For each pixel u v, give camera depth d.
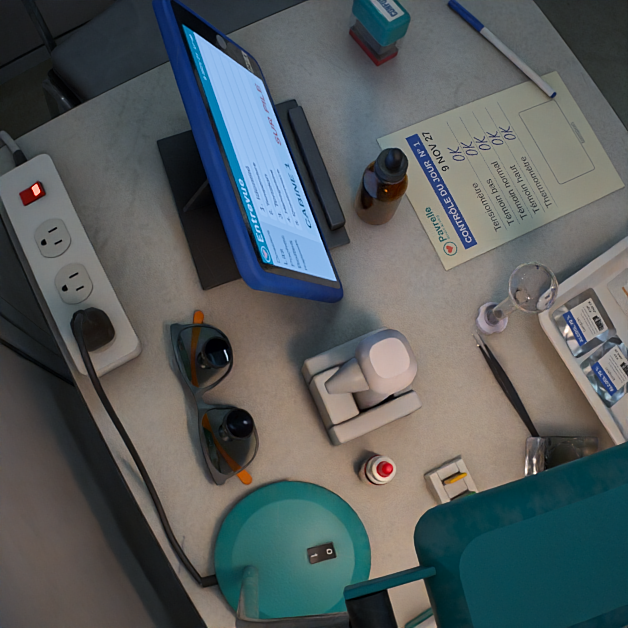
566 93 0.731
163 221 0.668
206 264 0.656
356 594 0.284
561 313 0.668
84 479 0.751
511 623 0.270
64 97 1.021
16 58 1.404
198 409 0.610
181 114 0.694
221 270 0.655
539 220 0.694
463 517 0.286
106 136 0.683
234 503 0.616
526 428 0.649
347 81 0.715
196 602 0.594
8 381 0.646
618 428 0.650
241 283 0.660
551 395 0.657
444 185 0.695
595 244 0.695
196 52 0.551
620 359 0.661
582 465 0.287
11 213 0.626
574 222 0.698
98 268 0.620
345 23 0.731
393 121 0.708
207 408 0.612
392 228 0.682
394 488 0.629
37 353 0.820
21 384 0.692
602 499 0.275
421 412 0.645
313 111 0.704
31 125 1.468
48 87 1.026
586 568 0.271
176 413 0.630
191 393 0.635
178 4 0.558
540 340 0.668
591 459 0.292
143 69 1.010
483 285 0.676
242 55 0.657
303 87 0.710
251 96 0.630
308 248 0.605
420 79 0.721
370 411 0.595
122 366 0.635
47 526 0.530
